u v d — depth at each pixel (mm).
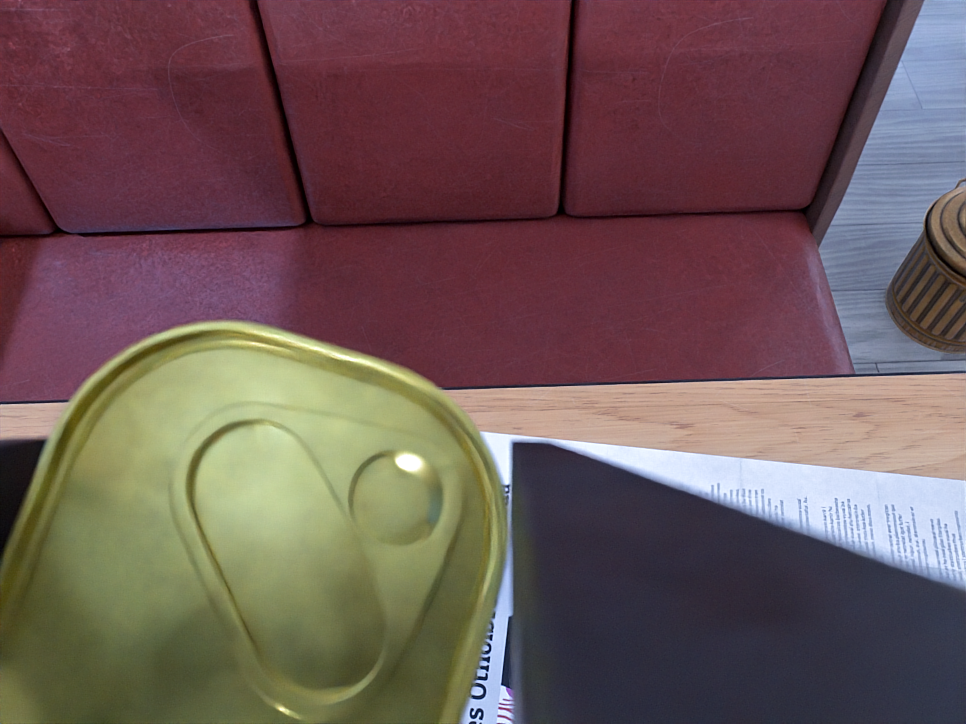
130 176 868
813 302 884
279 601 100
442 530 100
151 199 892
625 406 487
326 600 100
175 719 98
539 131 836
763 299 888
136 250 940
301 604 100
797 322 871
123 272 923
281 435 103
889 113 1682
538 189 895
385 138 838
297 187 897
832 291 1452
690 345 859
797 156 868
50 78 776
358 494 102
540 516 56
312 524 102
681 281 902
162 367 104
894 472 462
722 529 52
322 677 99
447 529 100
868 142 1640
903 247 1500
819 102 817
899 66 1756
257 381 104
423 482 103
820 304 885
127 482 102
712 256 920
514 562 83
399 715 99
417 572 99
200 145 839
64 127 818
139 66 768
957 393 488
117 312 895
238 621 98
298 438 102
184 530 99
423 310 888
